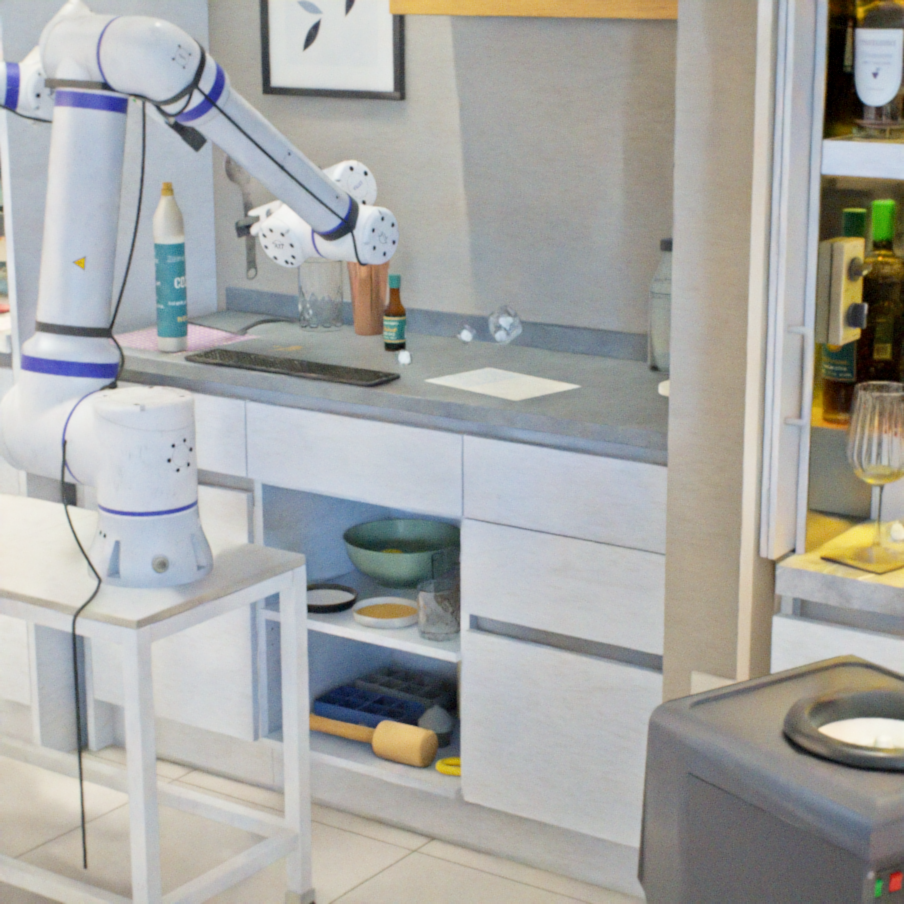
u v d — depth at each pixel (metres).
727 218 3.015
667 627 3.219
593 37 3.832
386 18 4.077
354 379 3.717
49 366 3.229
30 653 4.187
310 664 4.112
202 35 4.345
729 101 2.975
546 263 3.992
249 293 4.415
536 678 3.596
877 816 1.698
